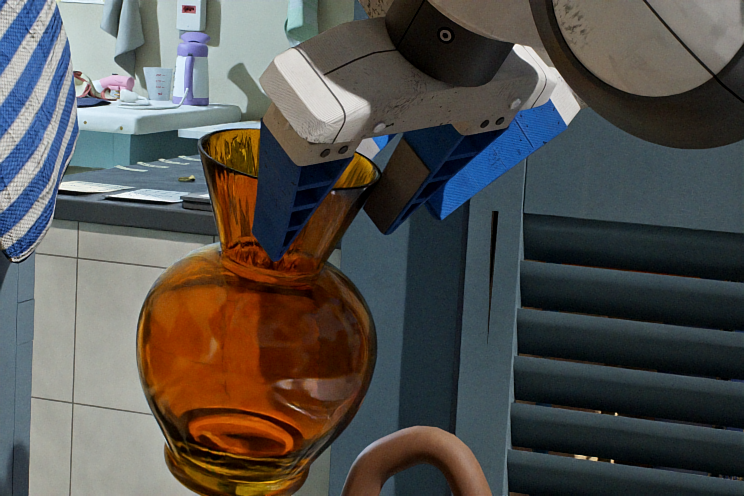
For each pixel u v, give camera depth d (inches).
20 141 41.26
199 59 191.24
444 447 39.00
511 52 28.53
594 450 81.97
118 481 94.11
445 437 39.15
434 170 30.01
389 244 84.76
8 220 41.37
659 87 20.07
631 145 78.83
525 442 83.05
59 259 93.77
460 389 82.77
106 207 92.18
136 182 102.04
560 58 20.88
